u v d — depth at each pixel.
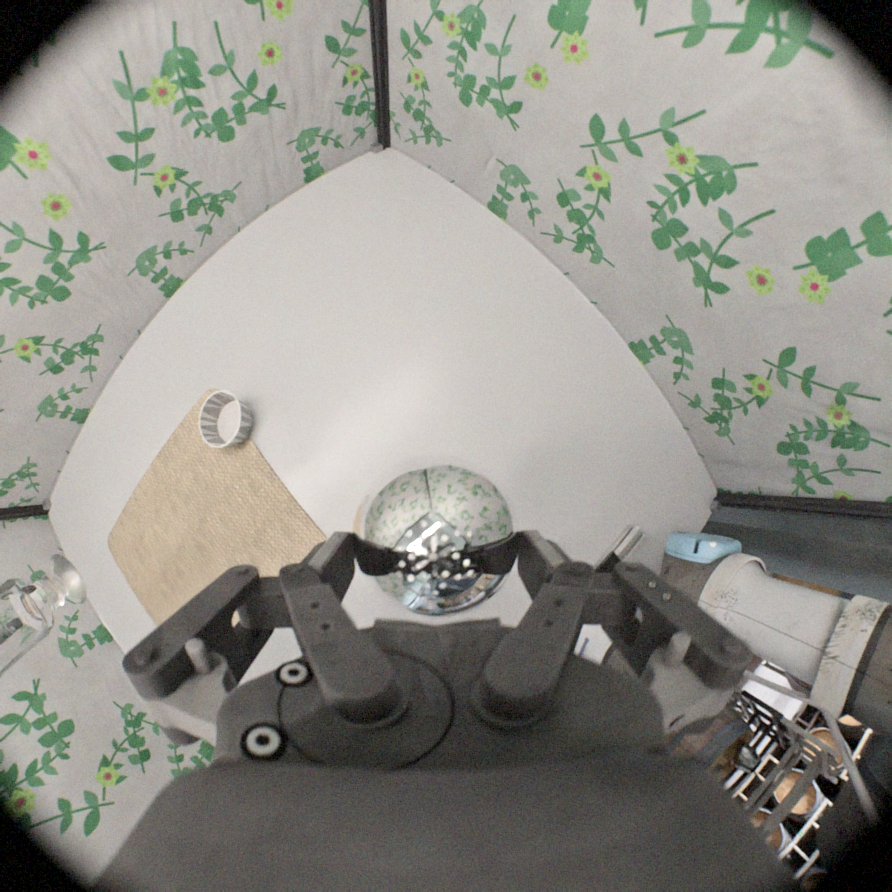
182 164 0.199
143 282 0.296
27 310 0.138
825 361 0.153
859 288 0.089
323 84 0.226
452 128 0.313
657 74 0.099
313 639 0.050
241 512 0.372
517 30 0.124
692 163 0.149
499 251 0.435
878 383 0.105
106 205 0.155
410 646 0.059
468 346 0.420
